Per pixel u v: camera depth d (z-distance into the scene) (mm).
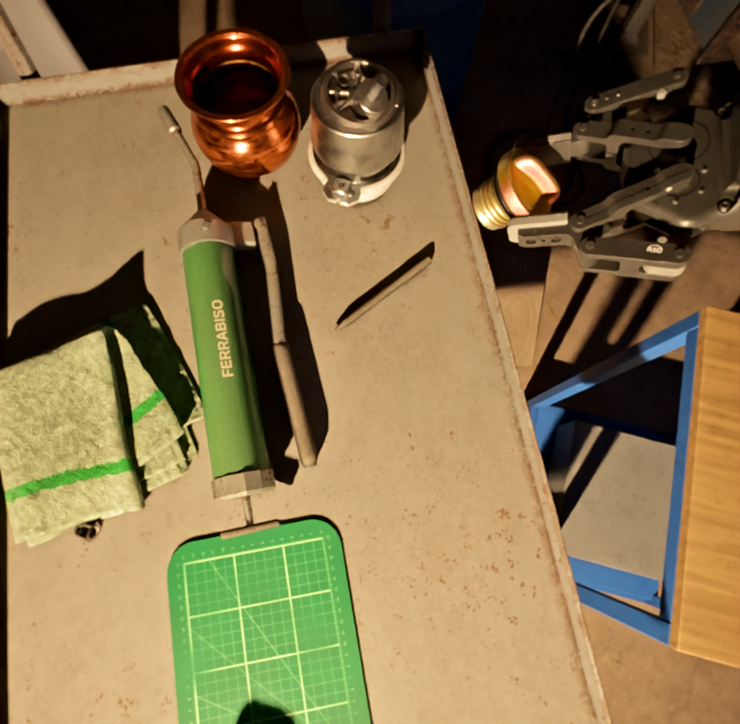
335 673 431
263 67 493
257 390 472
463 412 496
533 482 478
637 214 285
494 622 446
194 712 421
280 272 532
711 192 262
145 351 491
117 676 430
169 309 519
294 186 560
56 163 563
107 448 447
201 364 451
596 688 413
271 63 478
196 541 457
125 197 553
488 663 437
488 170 1472
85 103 585
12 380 457
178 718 420
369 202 548
